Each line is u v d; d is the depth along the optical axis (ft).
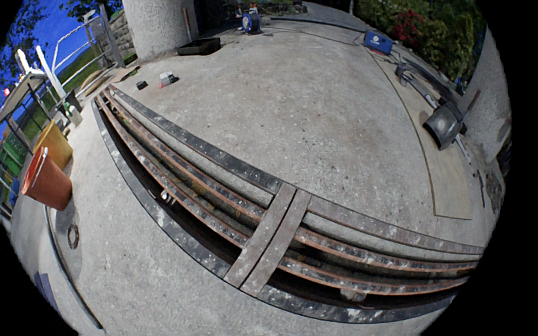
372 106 2.225
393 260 0.676
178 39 4.751
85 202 1.204
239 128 2.014
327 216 1.190
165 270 0.873
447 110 1.061
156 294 0.671
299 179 1.481
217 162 1.691
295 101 2.347
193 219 2.349
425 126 1.717
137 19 3.444
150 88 3.127
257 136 1.904
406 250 0.711
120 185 1.462
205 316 0.590
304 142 1.795
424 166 1.262
